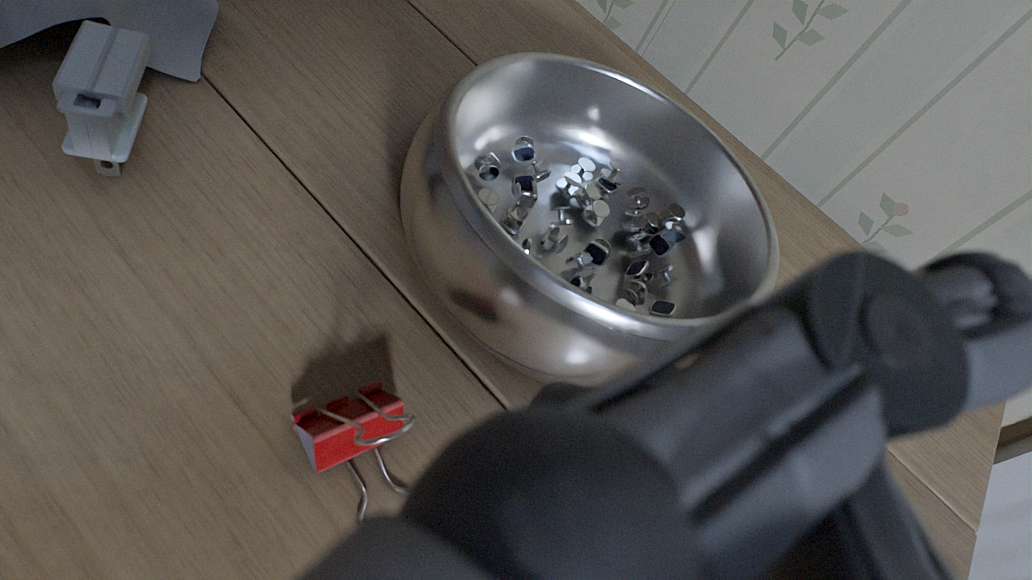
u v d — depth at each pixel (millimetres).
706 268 301
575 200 312
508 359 227
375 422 200
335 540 188
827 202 439
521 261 205
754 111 444
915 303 54
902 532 56
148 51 226
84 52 209
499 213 286
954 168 380
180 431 190
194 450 189
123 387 192
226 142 264
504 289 209
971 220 386
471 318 223
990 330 57
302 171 270
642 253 290
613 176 312
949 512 293
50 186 222
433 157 228
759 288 243
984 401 59
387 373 228
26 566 158
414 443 216
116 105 205
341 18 347
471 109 273
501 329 217
